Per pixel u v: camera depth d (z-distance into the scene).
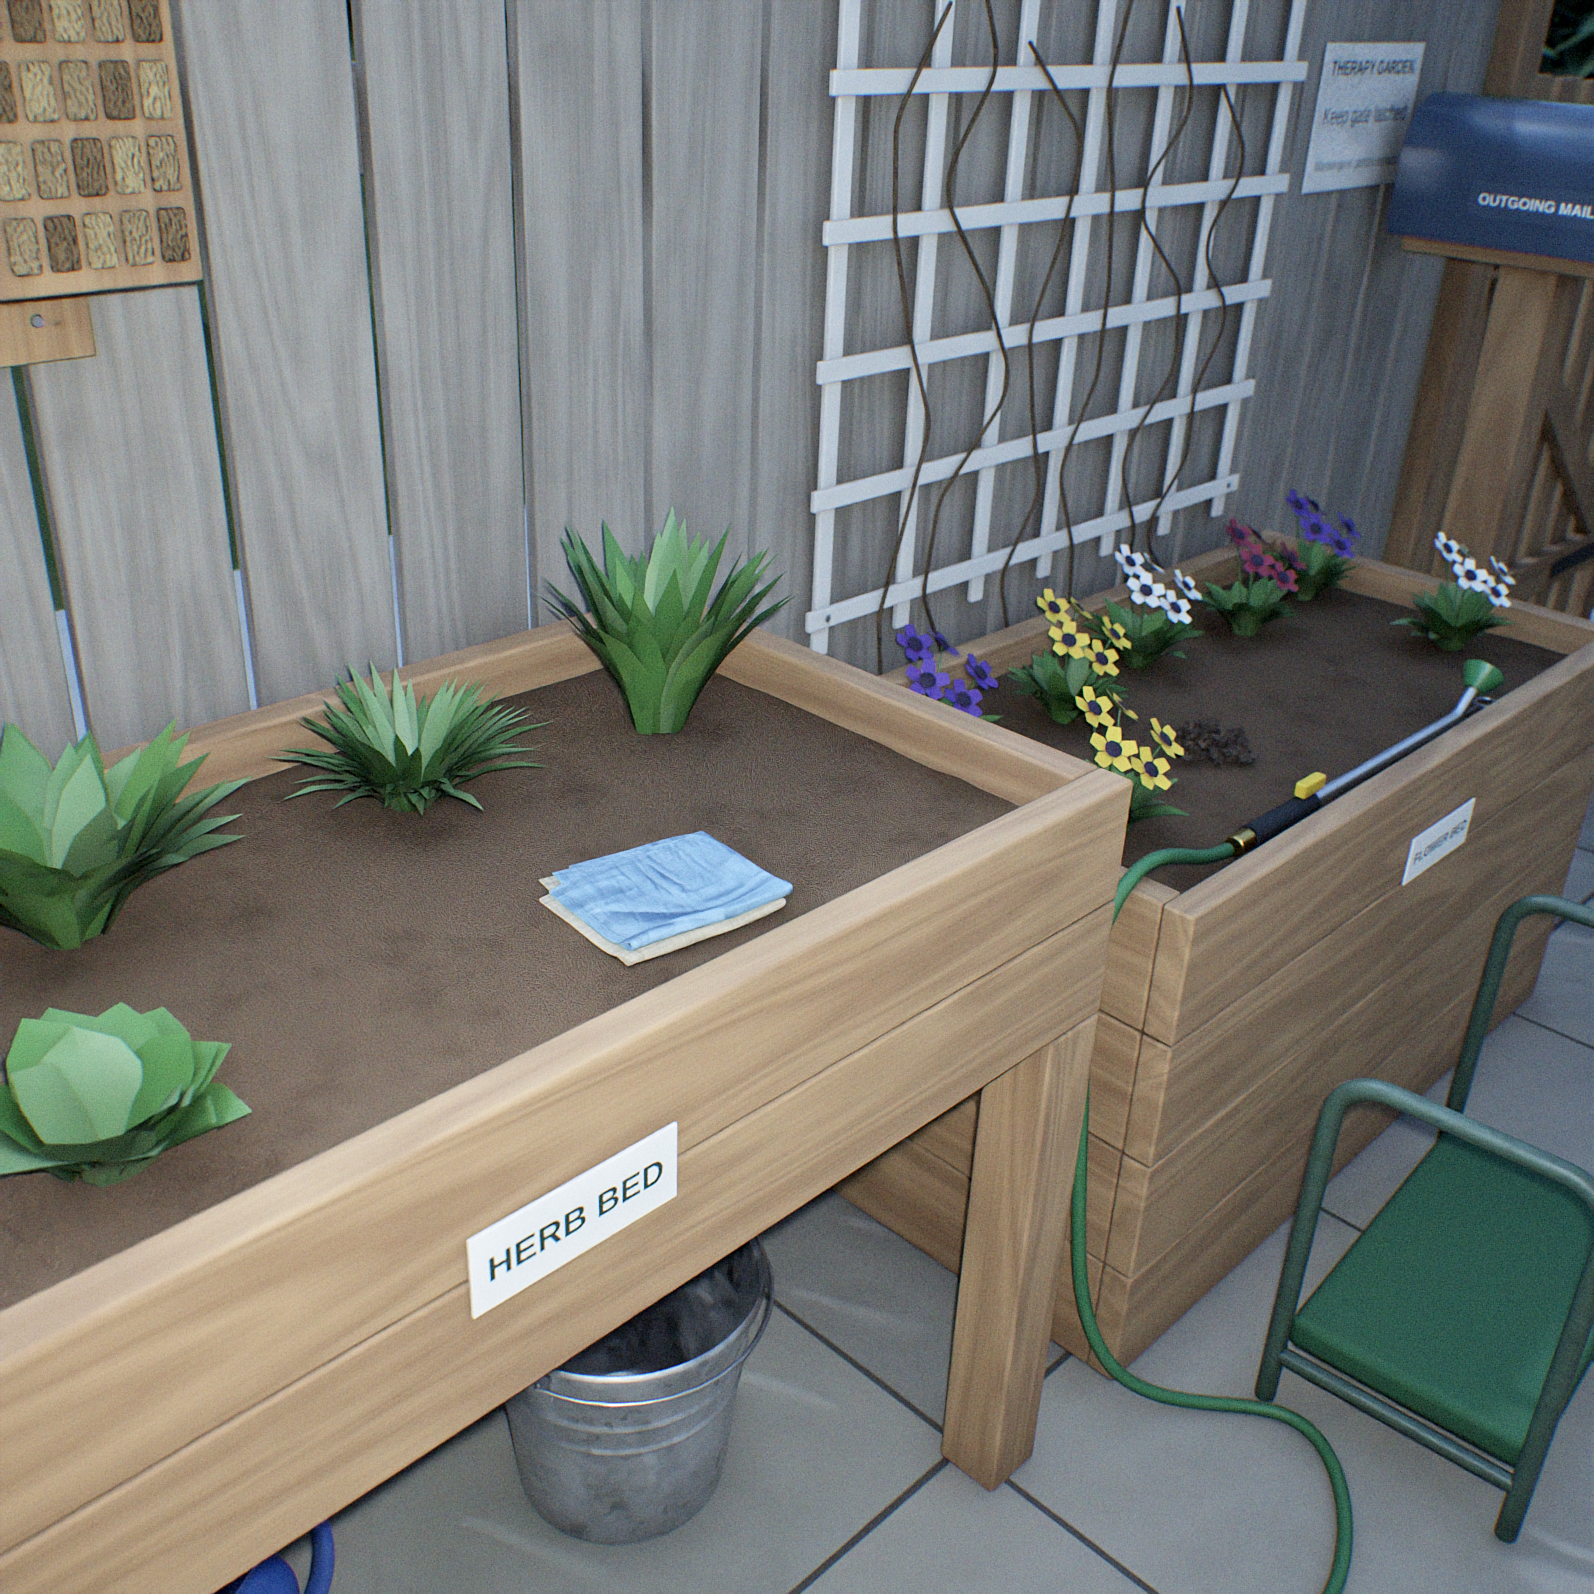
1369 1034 1.992
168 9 1.045
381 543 1.464
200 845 1.138
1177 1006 1.552
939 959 1.206
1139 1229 1.679
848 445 1.878
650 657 1.400
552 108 1.433
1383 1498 1.658
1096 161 1.978
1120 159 2.044
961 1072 1.290
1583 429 3.511
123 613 1.313
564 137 1.453
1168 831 1.755
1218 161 2.165
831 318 1.746
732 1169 1.108
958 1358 1.612
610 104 1.475
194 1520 0.863
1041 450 2.093
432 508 1.490
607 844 1.292
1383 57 2.405
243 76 1.232
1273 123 2.241
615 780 1.393
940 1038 1.248
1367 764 1.878
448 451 1.481
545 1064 0.957
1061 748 1.934
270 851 1.261
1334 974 1.828
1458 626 2.205
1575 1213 1.892
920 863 1.190
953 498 2.042
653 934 1.141
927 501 2.018
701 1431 1.530
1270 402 2.533
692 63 1.524
